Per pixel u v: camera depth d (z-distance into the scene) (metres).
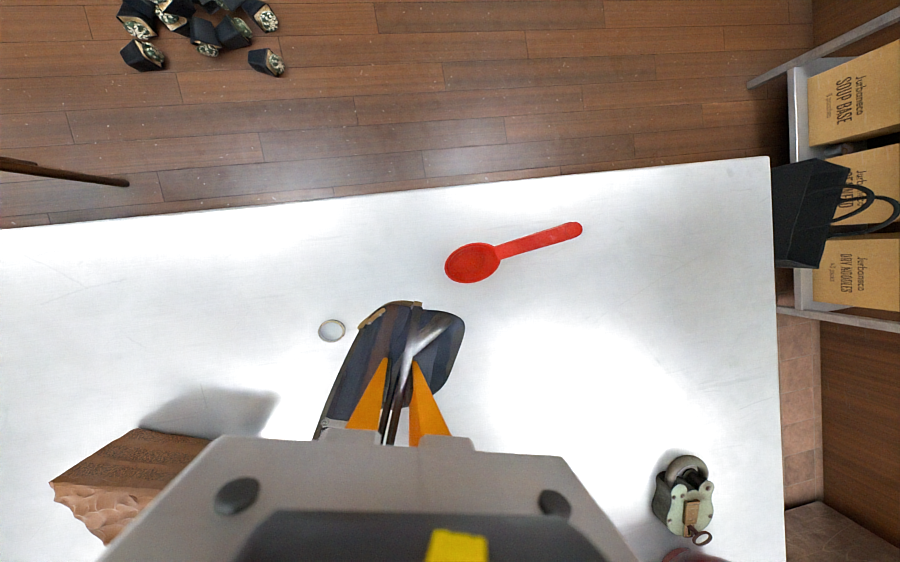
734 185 0.333
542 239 0.258
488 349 0.306
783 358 1.440
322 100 1.035
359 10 1.028
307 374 0.280
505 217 0.296
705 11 1.222
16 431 0.249
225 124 0.996
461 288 0.296
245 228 0.262
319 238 0.272
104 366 0.254
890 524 1.338
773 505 0.383
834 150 1.147
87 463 0.218
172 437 0.260
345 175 1.067
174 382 0.264
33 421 0.250
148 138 0.967
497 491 0.056
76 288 0.246
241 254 0.263
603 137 1.203
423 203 0.283
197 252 0.257
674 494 0.331
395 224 0.281
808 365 1.467
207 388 0.268
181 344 0.262
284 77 1.011
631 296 0.325
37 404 0.249
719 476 0.365
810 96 1.135
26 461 0.252
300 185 1.048
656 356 0.337
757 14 1.259
